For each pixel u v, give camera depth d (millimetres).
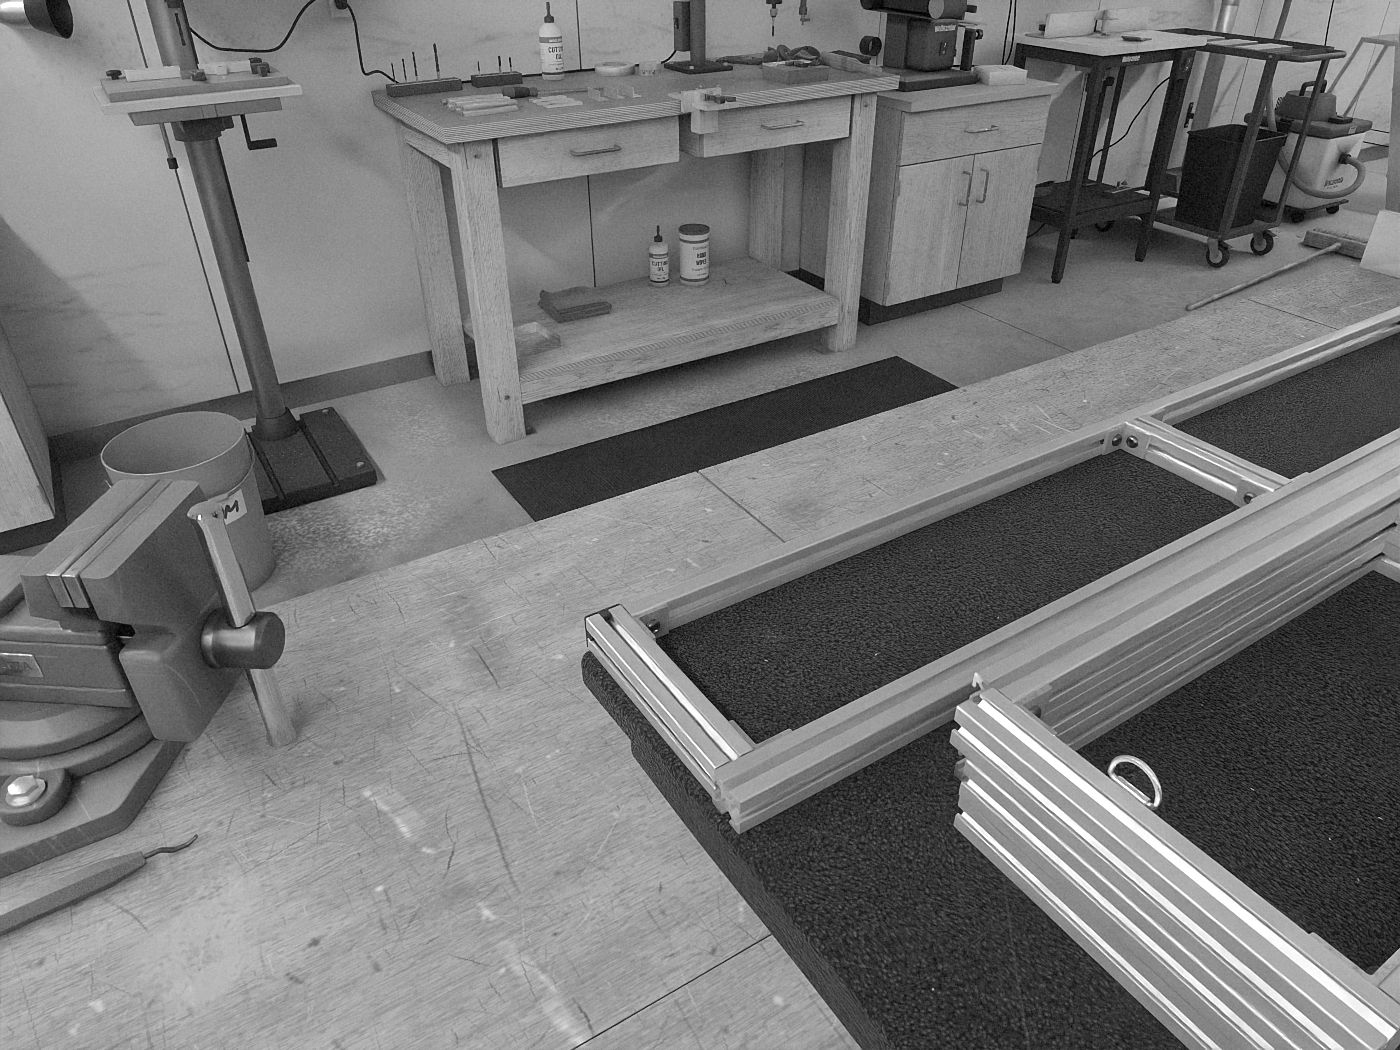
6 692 596
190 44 2268
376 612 762
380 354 3136
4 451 2216
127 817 585
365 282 3002
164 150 2554
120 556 532
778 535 852
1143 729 556
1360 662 603
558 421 2982
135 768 601
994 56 3914
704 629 632
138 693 563
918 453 974
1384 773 527
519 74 2809
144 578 541
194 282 2744
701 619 641
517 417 2844
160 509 572
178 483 597
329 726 658
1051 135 4302
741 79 2876
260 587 2279
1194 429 863
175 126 2318
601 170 2619
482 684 693
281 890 550
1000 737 447
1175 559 666
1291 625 633
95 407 2757
